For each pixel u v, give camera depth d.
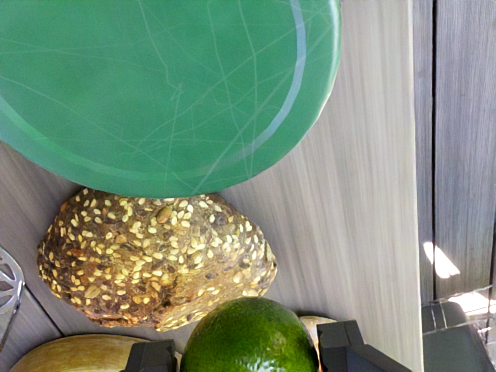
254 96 0.103
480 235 1.460
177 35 0.095
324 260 0.314
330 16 0.092
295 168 0.270
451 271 1.554
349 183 0.277
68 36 0.095
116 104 0.104
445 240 1.473
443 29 1.088
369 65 0.234
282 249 0.308
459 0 1.051
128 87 0.101
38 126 0.107
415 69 1.143
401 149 0.263
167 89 0.102
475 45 1.110
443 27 1.085
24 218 0.293
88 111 0.105
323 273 0.322
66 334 0.360
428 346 1.378
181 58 0.098
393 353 0.375
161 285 0.268
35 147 0.109
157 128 0.107
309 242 0.305
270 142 0.108
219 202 0.269
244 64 0.098
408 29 0.224
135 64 0.098
